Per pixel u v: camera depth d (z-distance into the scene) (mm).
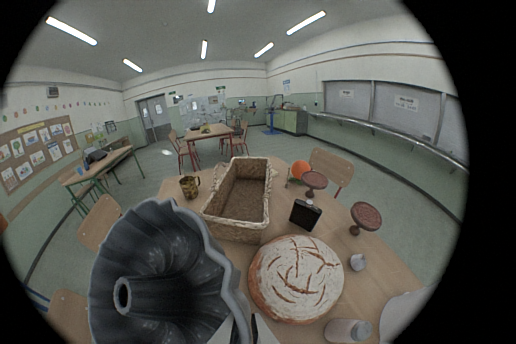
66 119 1152
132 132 4284
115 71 2198
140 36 1309
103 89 2299
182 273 131
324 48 1684
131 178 2171
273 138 3468
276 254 216
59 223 791
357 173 1431
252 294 171
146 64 2691
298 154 2316
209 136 1828
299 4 778
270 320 130
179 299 87
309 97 2911
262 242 324
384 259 127
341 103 2100
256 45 2714
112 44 1094
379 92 1073
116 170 2733
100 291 68
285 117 3644
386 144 1192
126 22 759
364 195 1017
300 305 110
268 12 1175
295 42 2236
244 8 1112
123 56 1712
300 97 3259
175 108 4405
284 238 257
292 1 752
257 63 4229
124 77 2894
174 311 74
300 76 2896
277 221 384
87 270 470
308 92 2872
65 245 570
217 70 4087
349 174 485
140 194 1643
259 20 1471
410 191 659
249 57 3736
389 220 588
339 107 2198
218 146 3272
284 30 1739
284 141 3139
